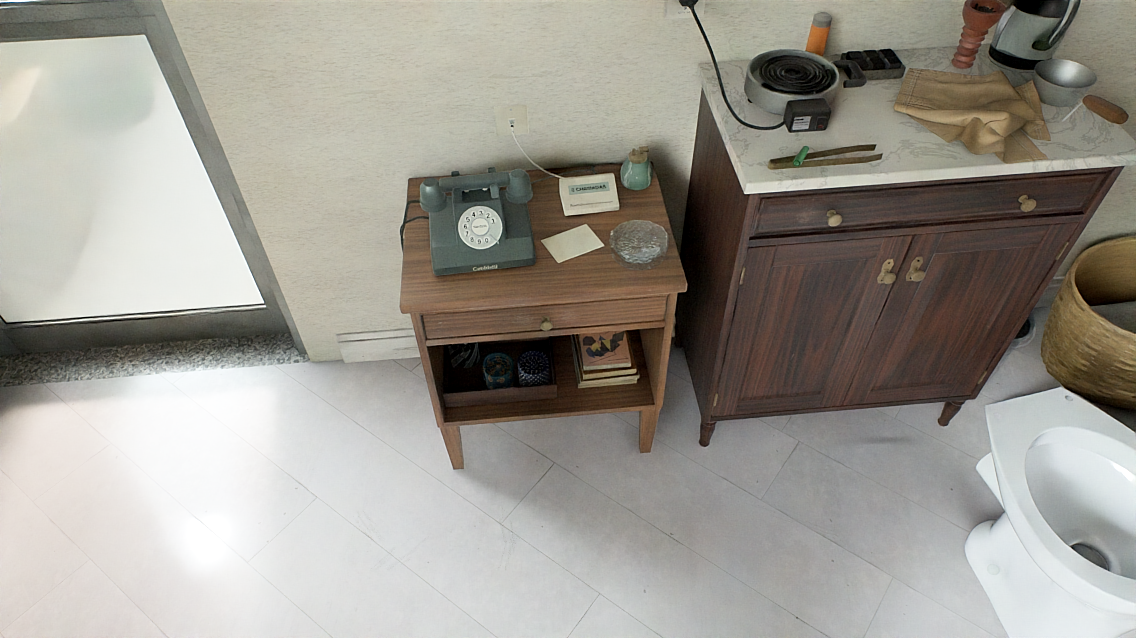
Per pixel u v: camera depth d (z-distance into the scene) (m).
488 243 1.485
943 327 1.666
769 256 1.458
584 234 1.570
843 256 1.476
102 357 2.201
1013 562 1.632
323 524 1.838
